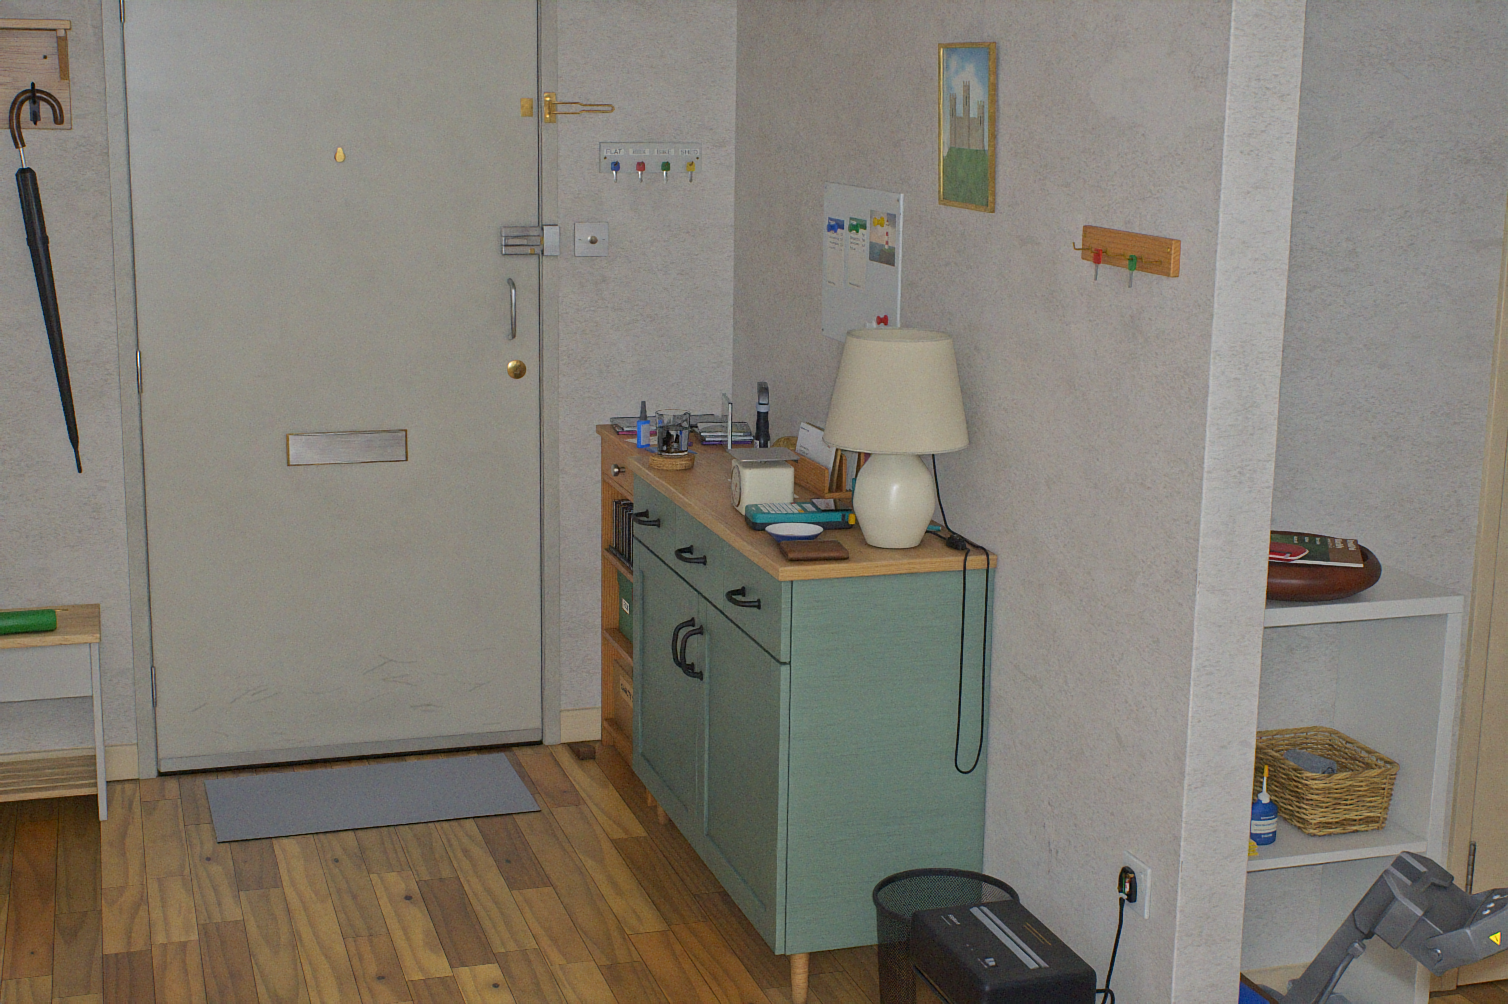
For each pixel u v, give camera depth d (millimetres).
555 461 5200
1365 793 3523
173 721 5057
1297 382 3627
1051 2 3456
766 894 3871
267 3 4785
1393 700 3595
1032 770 3676
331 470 5049
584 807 4904
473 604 5227
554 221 5076
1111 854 3397
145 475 4918
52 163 4714
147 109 4753
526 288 5104
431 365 5071
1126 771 3332
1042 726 3627
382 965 4025
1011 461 3698
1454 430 3747
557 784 5058
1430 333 3690
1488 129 3640
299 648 5115
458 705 5269
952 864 3881
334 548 5091
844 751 3764
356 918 4245
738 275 5217
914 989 3957
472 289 5064
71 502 4879
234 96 4804
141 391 4866
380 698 5203
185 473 4945
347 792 4962
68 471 4862
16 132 4631
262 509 5018
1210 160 2990
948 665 3793
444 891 4391
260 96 4822
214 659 5056
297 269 4927
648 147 5110
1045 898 3650
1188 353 3077
